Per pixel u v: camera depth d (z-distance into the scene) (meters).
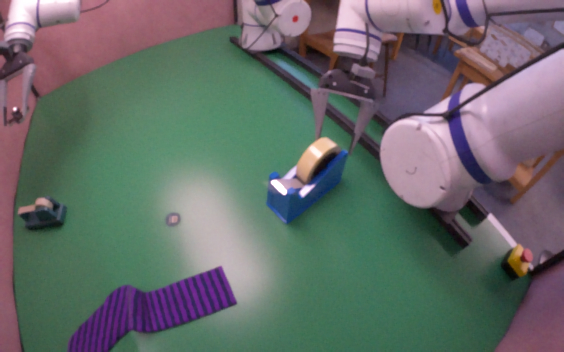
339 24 0.444
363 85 0.492
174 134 0.758
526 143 0.204
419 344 0.397
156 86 0.940
